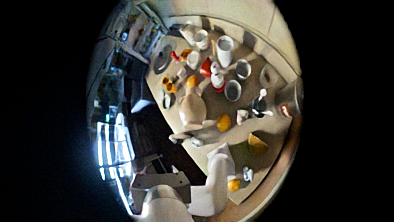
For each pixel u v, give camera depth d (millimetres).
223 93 397
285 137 184
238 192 258
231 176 248
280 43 149
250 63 343
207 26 487
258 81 313
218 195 117
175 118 512
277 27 118
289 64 147
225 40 307
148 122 2067
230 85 363
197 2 344
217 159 287
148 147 1565
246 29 278
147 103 1279
